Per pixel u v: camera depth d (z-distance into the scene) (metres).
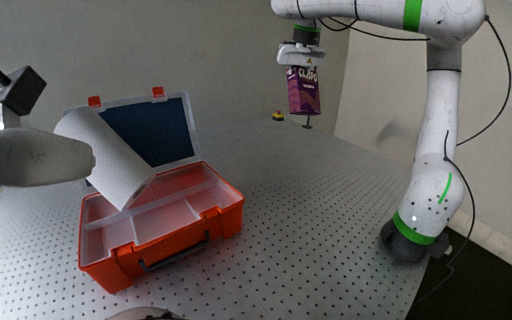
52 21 0.492
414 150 1.553
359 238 0.441
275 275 0.354
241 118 1.424
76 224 0.396
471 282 0.750
